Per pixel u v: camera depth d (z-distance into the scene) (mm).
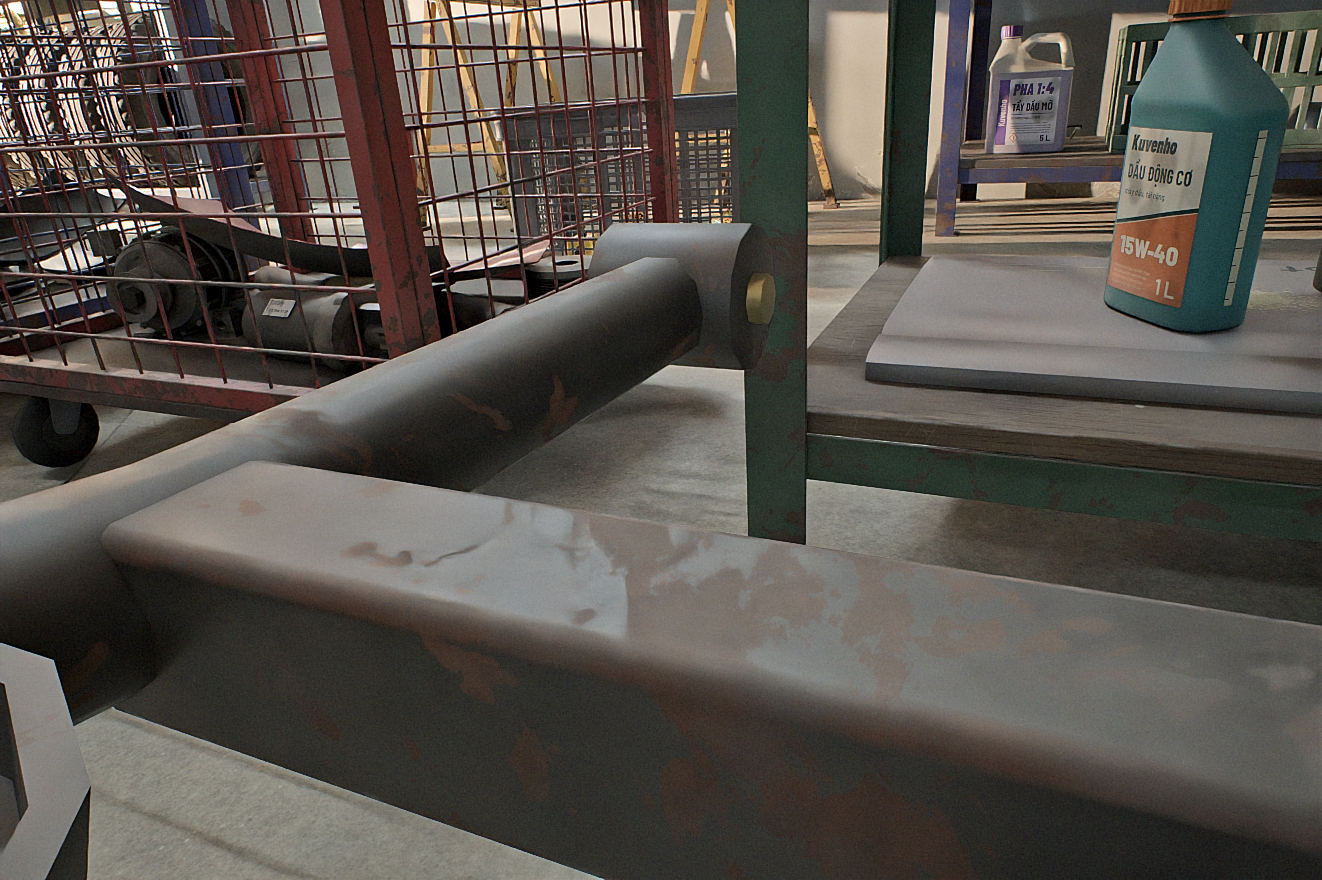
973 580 131
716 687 115
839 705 109
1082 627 119
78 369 885
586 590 135
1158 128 612
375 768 155
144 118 2988
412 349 690
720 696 115
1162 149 611
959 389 611
